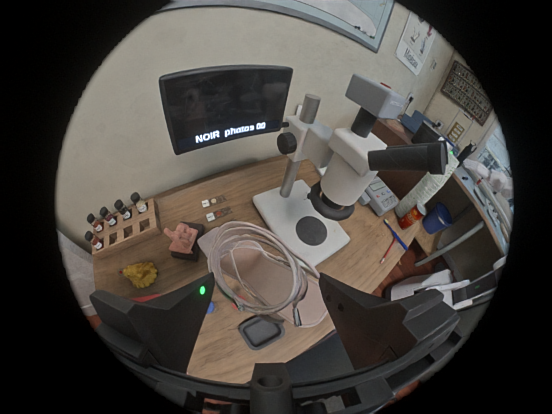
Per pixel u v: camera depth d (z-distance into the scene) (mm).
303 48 341
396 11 250
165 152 380
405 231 553
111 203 347
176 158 418
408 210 550
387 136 636
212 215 451
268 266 195
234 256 248
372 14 265
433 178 421
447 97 886
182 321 60
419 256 1361
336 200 282
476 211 957
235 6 177
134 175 356
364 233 512
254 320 303
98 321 462
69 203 214
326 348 410
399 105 164
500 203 677
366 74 520
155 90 244
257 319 306
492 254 763
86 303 361
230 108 192
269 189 550
